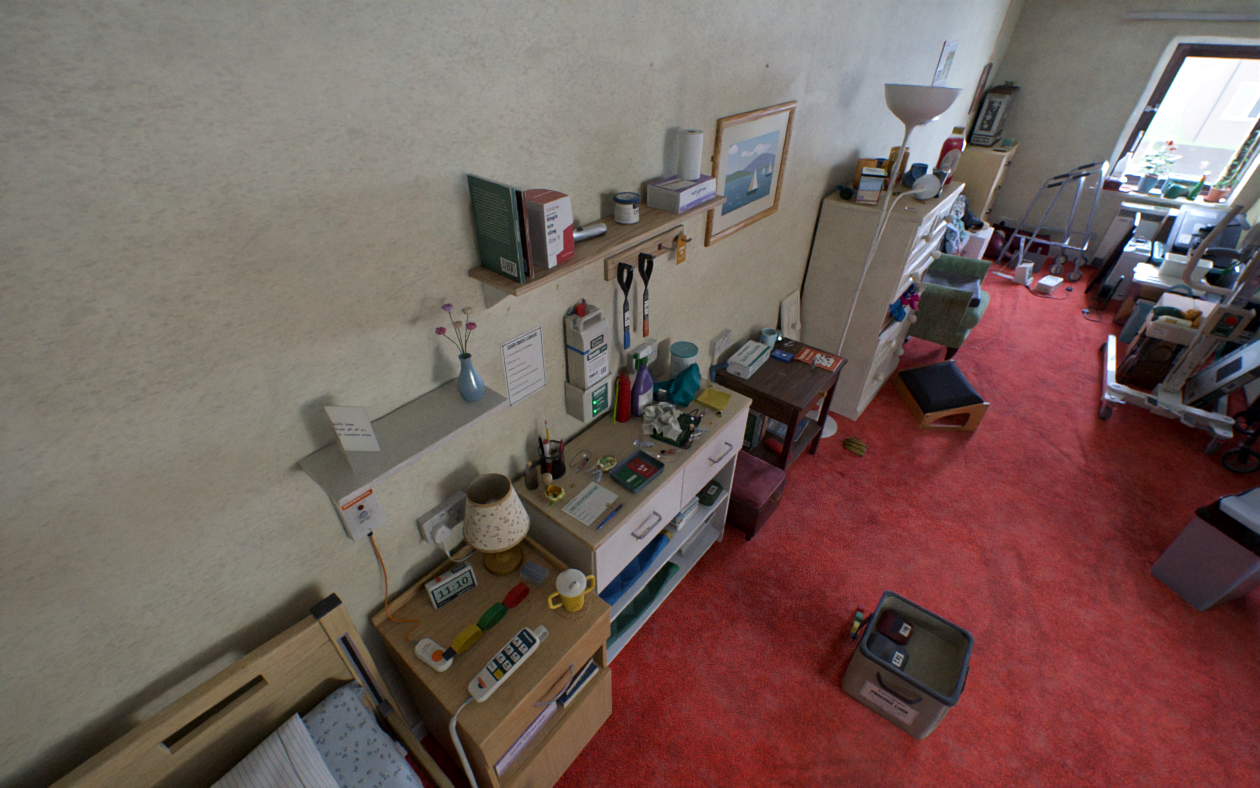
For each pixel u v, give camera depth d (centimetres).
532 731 152.3
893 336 320.6
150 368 86.4
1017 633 217.2
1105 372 351.6
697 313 223.9
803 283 310.2
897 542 253.5
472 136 113.9
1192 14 402.9
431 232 115.3
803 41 203.7
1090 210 494.7
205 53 76.9
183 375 90.3
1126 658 208.8
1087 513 267.2
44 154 68.9
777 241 258.2
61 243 73.2
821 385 247.8
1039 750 183.6
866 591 232.8
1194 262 290.0
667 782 176.5
